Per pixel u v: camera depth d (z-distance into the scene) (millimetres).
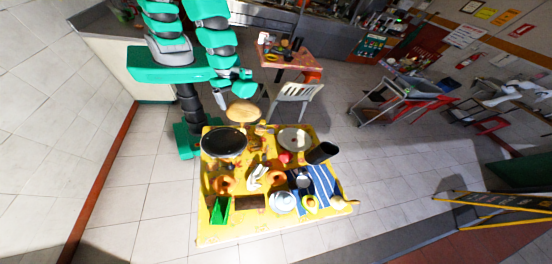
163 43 593
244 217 637
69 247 867
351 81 3316
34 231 714
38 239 727
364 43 3539
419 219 1543
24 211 684
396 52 4763
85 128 1030
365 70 3948
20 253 657
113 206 1080
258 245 1123
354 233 1323
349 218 1401
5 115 641
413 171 1972
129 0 1423
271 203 690
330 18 3217
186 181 1306
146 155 1371
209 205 638
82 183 983
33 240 707
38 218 734
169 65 679
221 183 688
